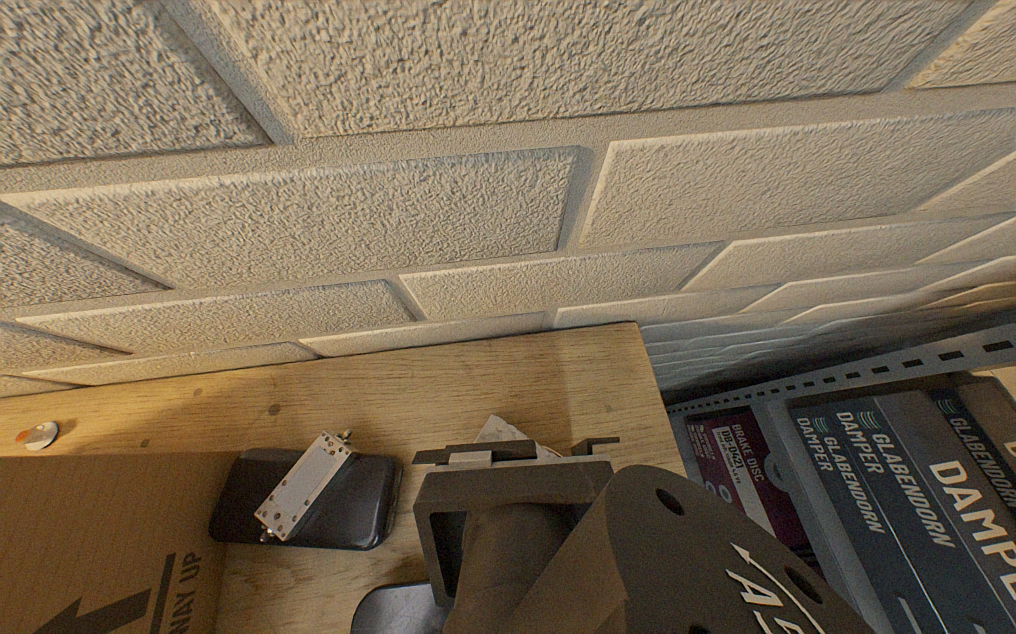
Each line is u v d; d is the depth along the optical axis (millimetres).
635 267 221
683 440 1008
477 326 288
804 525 576
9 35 73
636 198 155
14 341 202
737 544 62
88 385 304
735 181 153
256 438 271
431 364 300
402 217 144
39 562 146
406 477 259
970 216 221
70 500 160
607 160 132
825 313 411
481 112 104
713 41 94
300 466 227
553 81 98
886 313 468
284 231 143
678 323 369
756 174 150
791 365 922
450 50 87
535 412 281
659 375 748
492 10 80
